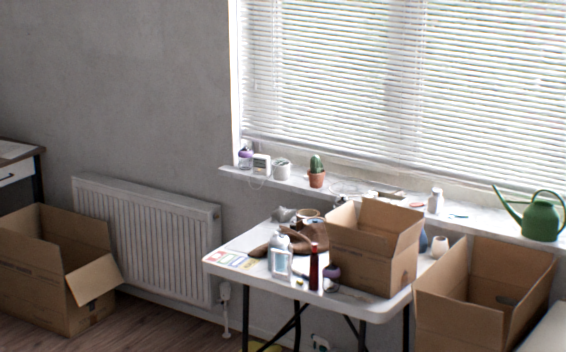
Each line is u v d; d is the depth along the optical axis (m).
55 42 4.687
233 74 4.154
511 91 3.517
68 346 4.453
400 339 4.068
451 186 3.896
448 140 3.726
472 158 3.708
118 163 4.700
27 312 4.638
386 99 3.819
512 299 3.708
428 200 3.761
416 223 3.345
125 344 4.469
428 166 3.818
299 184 4.076
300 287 3.444
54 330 4.562
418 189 3.987
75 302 4.498
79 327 4.555
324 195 3.985
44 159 5.001
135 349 4.425
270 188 4.212
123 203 4.569
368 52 3.814
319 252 3.706
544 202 3.538
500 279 3.600
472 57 3.562
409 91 3.756
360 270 3.388
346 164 4.133
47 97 4.841
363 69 3.837
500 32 3.470
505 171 3.637
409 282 3.454
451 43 3.592
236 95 4.204
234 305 4.555
